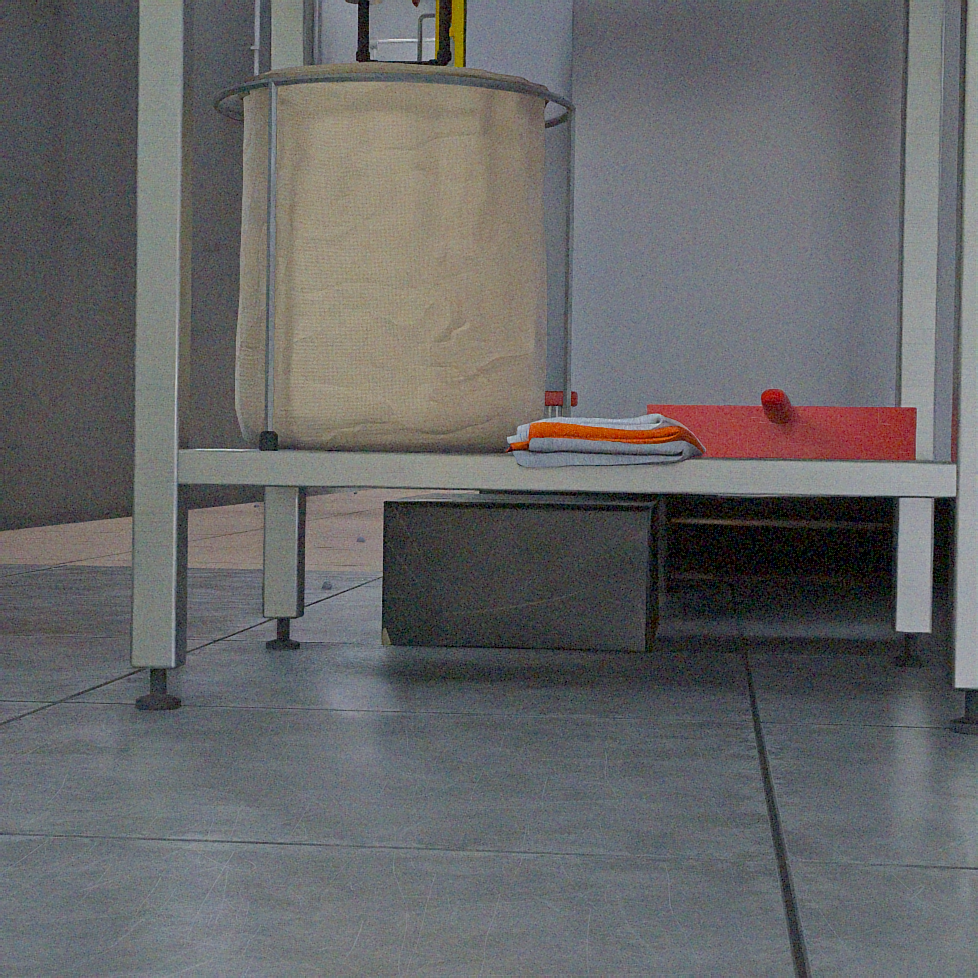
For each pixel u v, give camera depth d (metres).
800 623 2.763
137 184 1.767
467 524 2.357
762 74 2.511
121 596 3.081
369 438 1.805
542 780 1.435
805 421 1.923
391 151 1.797
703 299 2.523
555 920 1.011
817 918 1.023
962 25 1.713
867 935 0.989
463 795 1.368
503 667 2.166
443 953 0.942
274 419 1.838
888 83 2.496
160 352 1.767
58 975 0.893
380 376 1.796
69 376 5.774
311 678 2.036
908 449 1.906
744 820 1.294
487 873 1.119
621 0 2.527
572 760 1.530
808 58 2.505
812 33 2.504
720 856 1.177
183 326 1.777
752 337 2.518
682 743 1.628
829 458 1.919
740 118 2.515
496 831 1.242
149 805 1.312
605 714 1.794
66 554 4.206
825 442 1.920
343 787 1.392
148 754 1.526
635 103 2.528
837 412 1.917
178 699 1.791
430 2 12.954
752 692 1.995
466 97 1.814
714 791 1.402
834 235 2.506
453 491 10.750
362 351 1.796
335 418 1.806
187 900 1.042
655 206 2.527
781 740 1.653
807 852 1.191
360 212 1.799
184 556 1.794
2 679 1.990
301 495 2.306
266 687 1.955
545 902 1.050
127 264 6.329
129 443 6.384
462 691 1.947
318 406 1.807
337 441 1.813
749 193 2.515
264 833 1.224
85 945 0.946
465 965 0.920
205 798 1.341
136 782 1.400
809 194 2.508
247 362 1.870
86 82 5.887
